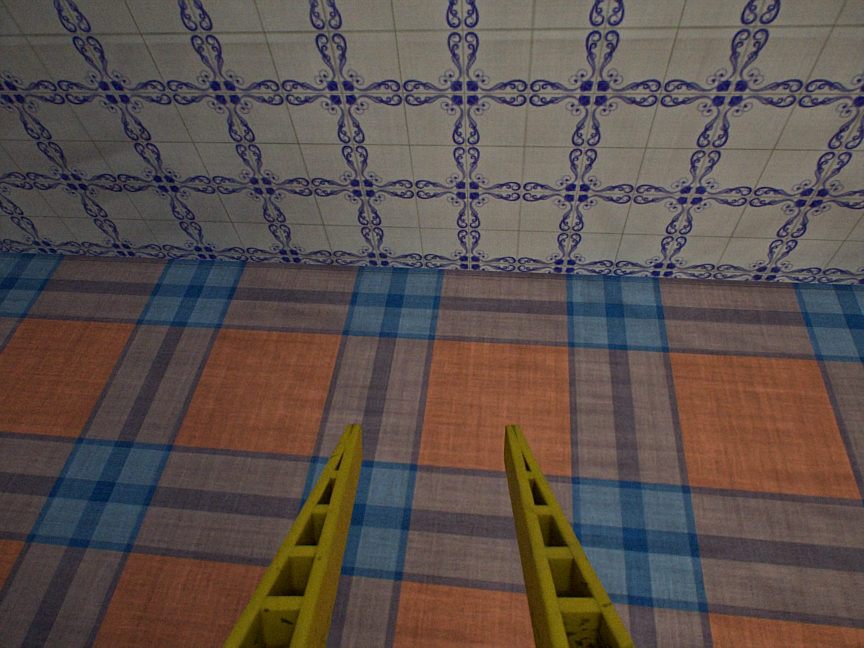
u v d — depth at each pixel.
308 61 0.296
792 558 0.286
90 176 0.379
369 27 0.278
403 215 0.376
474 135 0.321
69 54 0.308
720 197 0.336
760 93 0.283
